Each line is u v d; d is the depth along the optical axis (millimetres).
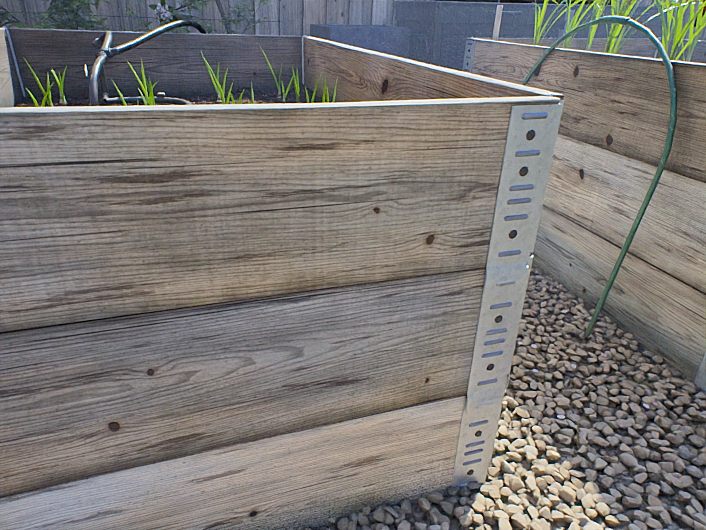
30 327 484
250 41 1520
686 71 987
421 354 655
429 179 550
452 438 744
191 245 499
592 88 1214
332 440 671
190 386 567
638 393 1007
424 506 754
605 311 1245
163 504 627
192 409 580
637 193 1120
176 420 580
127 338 519
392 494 756
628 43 1907
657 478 826
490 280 632
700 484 827
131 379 540
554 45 1310
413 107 510
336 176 516
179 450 599
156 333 527
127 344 522
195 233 495
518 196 595
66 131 426
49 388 516
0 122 410
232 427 610
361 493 734
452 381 693
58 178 439
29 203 440
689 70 981
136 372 539
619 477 834
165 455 595
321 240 541
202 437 602
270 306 556
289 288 553
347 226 544
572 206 1317
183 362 551
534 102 551
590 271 1279
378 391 659
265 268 534
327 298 575
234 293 535
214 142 466
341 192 525
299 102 1458
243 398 597
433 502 784
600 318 1235
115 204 461
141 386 547
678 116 1011
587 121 1238
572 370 1061
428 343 651
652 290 1109
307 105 484
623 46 1906
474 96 721
